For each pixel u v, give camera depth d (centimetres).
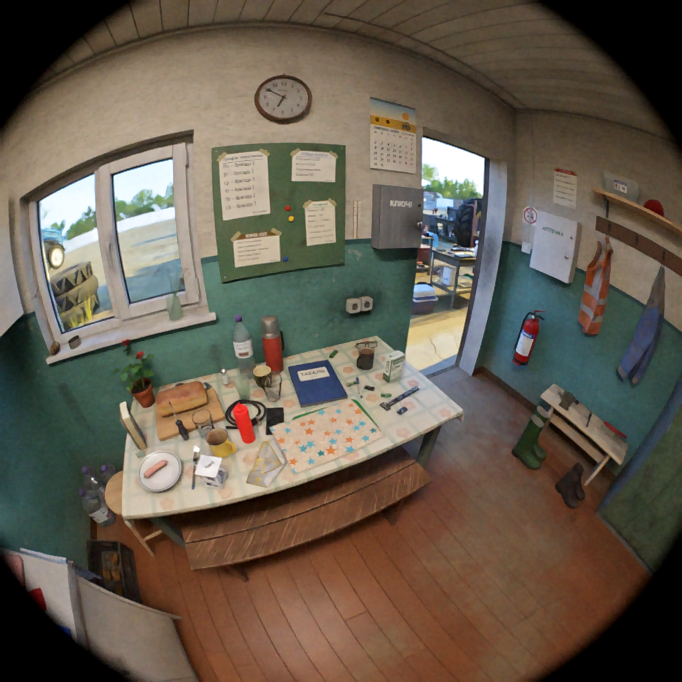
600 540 78.2
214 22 45.1
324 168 112.7
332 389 126.3
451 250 418.9
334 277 144.2
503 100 122.0
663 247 62.7
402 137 118.6
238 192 102.8
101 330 107.9
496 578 90.5
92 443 117.6
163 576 89.0
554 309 171.1
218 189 98.4
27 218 56.3
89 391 106.8
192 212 107.3
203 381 131.5
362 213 133.4
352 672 52.0
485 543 113.7
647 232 73.7
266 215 113.3
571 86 52.6
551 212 148.8
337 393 123.9
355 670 53.2
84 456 117.1
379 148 117.7
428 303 380.1
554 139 115.3
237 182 100.4
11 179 33.7
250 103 84.0
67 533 64.9
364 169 121.9
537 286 182.1
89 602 23.0
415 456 179.2
